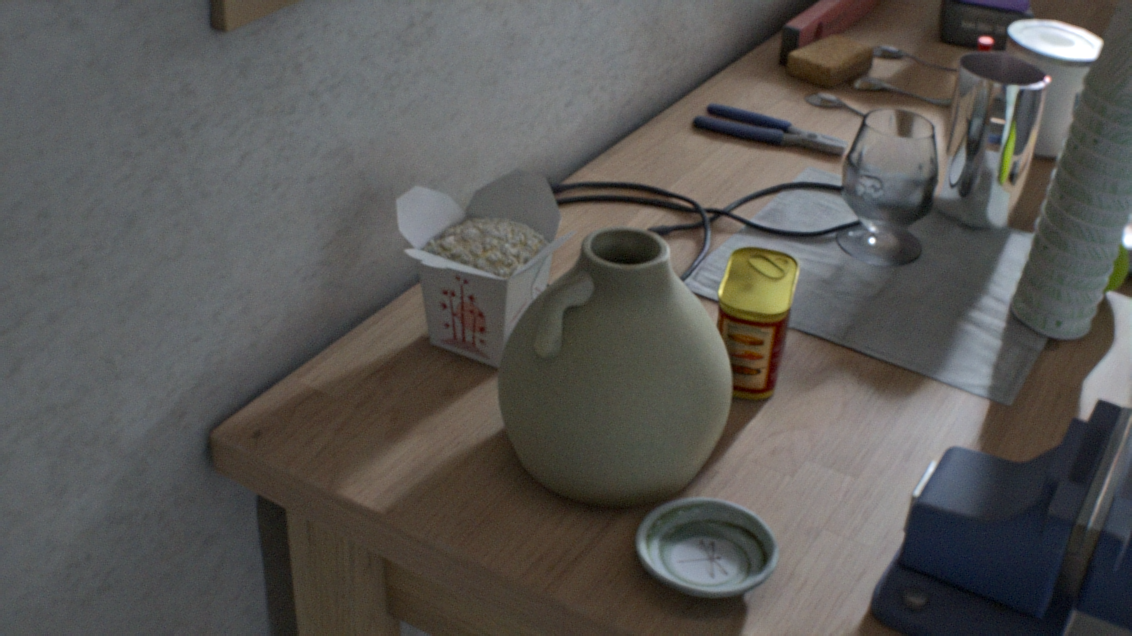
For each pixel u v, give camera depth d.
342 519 0.981
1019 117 1.287
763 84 1.649
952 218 1.363
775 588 0.911
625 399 0.919
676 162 1.452
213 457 1.037
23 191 0.805
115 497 0.968
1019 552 0.854
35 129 0.798
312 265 1.095
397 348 1.132
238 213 0.994
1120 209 1.112
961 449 0.931
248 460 1.012
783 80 1.664
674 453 0.941
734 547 0.931
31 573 0.911
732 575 0.907
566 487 0.966
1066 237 1.136
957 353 1.163
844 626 0.882
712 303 1.215
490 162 1.288
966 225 1.362
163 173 0.911
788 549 0.944
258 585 1.167
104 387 0.924
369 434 1.033
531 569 0.917
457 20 1.163
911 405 1.097
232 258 1.004
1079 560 0.852
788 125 1.516
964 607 0.879
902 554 0.906
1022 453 1.047
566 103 1.381
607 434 0.923
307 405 1.060
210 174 0.953
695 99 1.598
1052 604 0.883
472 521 0.955
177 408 1.001
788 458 1.032
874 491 1.002
